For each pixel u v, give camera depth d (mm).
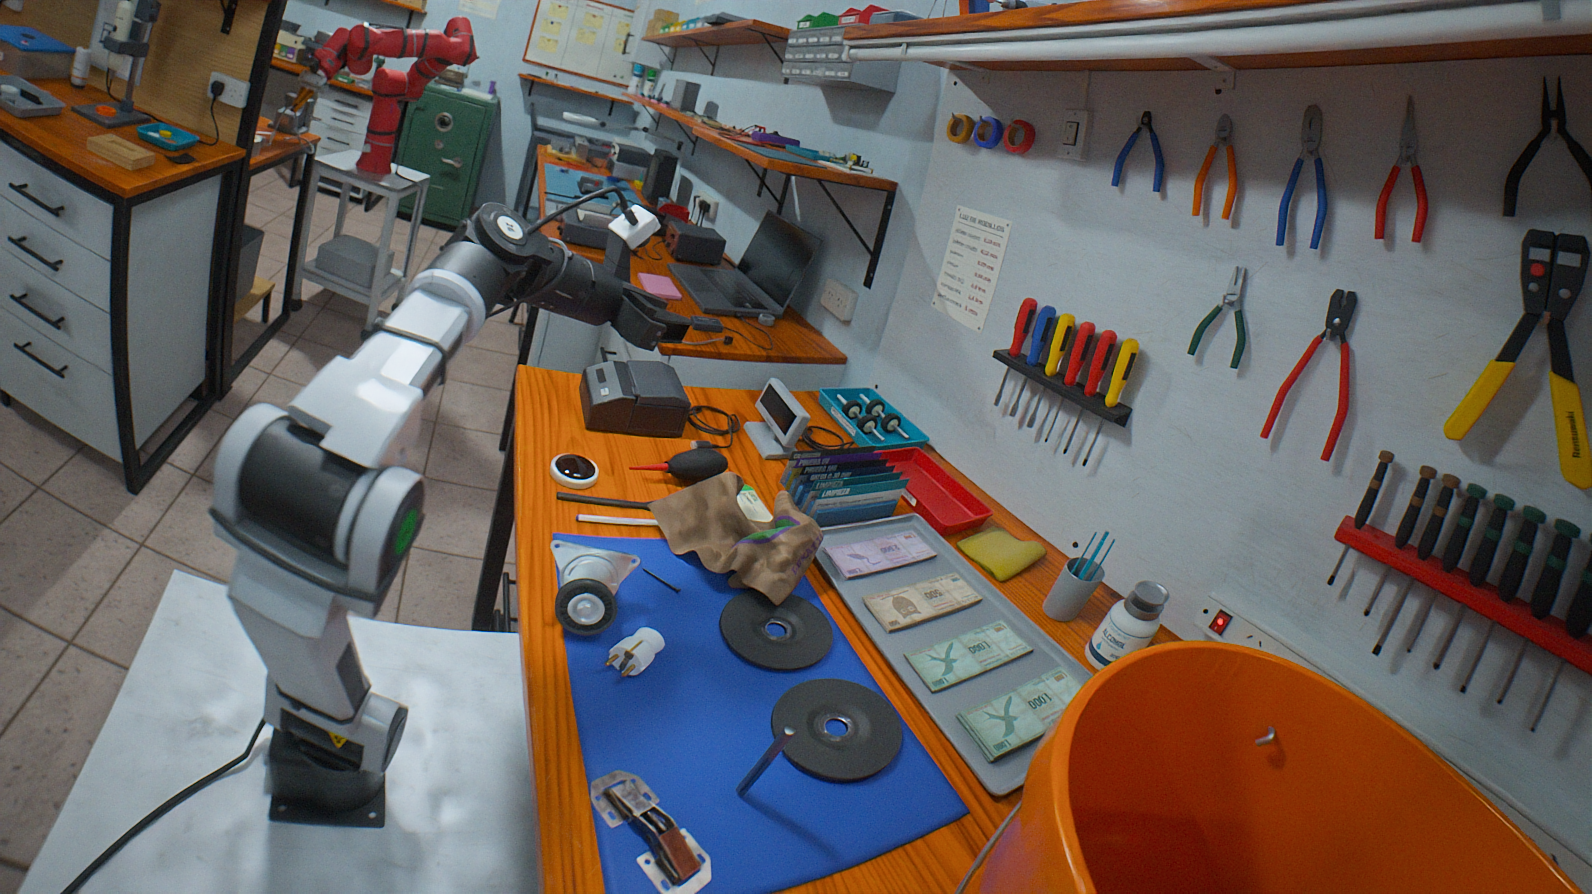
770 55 2159
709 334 1162
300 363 1543
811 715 241
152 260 911
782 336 1223
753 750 206
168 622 196
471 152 3545
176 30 1282
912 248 1066
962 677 265
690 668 306
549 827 119
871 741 202
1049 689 215
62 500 493
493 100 3745
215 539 673
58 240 717
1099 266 644
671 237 1837
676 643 340
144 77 1242
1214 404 381
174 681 145
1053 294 703
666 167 2589
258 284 1669
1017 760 151
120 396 694
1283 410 291
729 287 1482
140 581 448
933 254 1000
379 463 192
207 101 1289
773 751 171
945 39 793
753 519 570
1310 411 259
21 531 357
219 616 235
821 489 575
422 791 145
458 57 2022
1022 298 758
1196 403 405
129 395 717
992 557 458
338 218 2209
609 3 4421
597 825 126
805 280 1446
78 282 719
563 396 811
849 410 882
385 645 296
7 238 670
